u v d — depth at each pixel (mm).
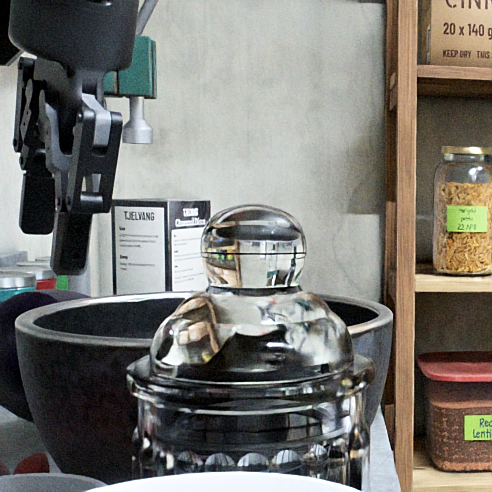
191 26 2176
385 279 2272
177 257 1288
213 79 2196
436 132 2301
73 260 604
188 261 1318
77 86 577
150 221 1267
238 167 2226
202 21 2179
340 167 2268
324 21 2227
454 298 2350
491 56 1965
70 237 597
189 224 1317
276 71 2219
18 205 1621
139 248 1275
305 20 2220
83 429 533
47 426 554
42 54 569
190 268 1324
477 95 2245
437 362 2169
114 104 2163
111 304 697
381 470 761
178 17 2169
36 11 563
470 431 2040
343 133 2261
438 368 2099
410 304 1925
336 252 2287
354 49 2246
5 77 1557
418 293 2333
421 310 2339
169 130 2190
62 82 586
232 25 2192
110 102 2161
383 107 2272
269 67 2216
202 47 2185
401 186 1897
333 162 2264
